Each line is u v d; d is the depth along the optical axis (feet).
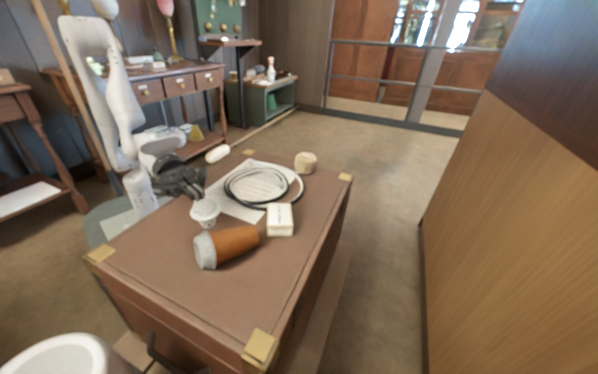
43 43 4.694
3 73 3.446
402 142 8.957
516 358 1.465
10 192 4.364
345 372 2.790
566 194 1.451
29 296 3.398
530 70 2.296
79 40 1.923
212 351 1.333
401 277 3.924
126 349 2.115
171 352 1.840
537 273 1.495
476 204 2.605
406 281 3.864
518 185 1.954
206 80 5.896
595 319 1.087
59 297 3.403
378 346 3.038
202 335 1.268
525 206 1.792
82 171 5.899
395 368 2.844
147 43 6.524
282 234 1.813
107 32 2.031
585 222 1.274
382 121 10.518
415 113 9.847
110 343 2.942
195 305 1.348
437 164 7.510
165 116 7.654
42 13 3.193
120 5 5.708
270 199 2.153
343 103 13.630
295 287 1.470
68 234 4.414
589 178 1.327
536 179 1.758
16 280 3.597
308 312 2.158
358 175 6.715
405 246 4.509
